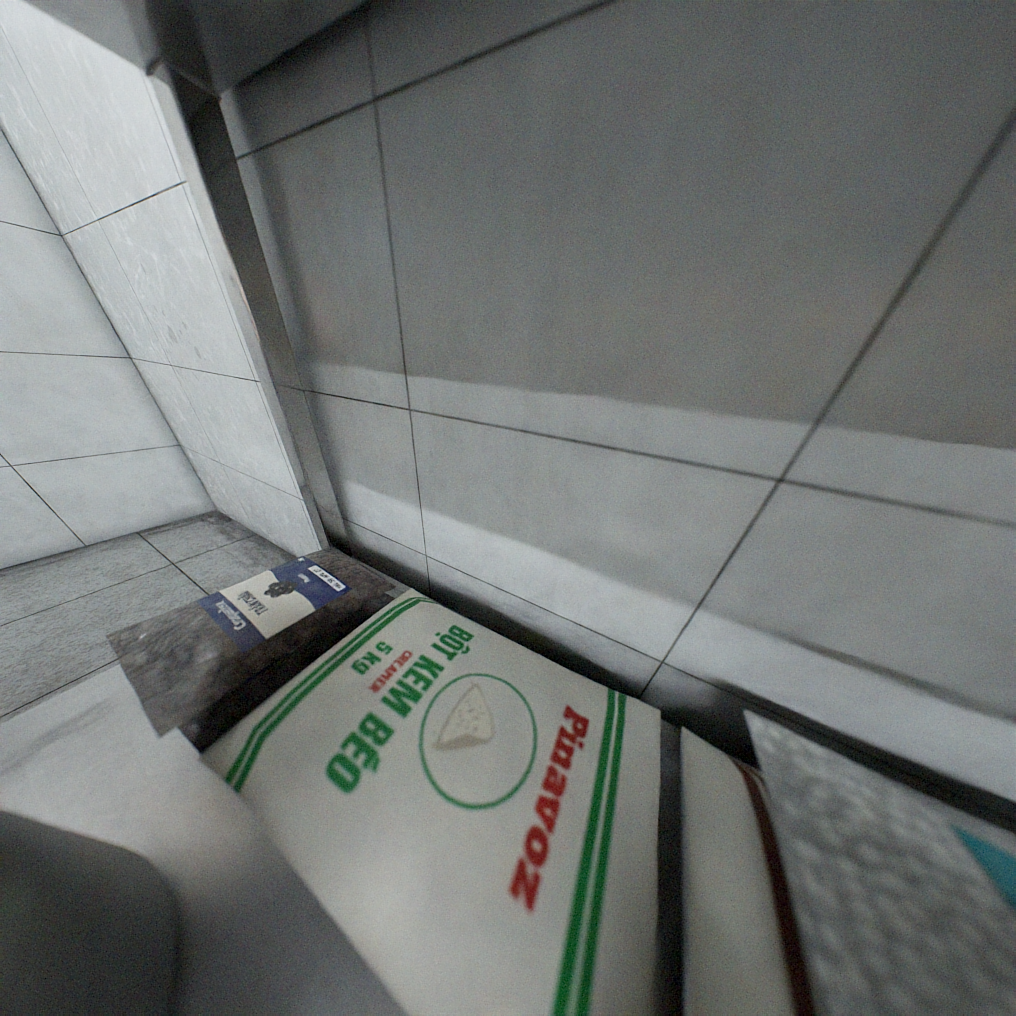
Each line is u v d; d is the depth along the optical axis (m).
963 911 0.140
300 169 0.280
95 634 0.556
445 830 0.196
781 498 0.212
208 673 0.274
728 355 0.191
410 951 0.167
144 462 0.826
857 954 0.139
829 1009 0.126
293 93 0.251
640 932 0.188
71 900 0.148
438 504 0.407
